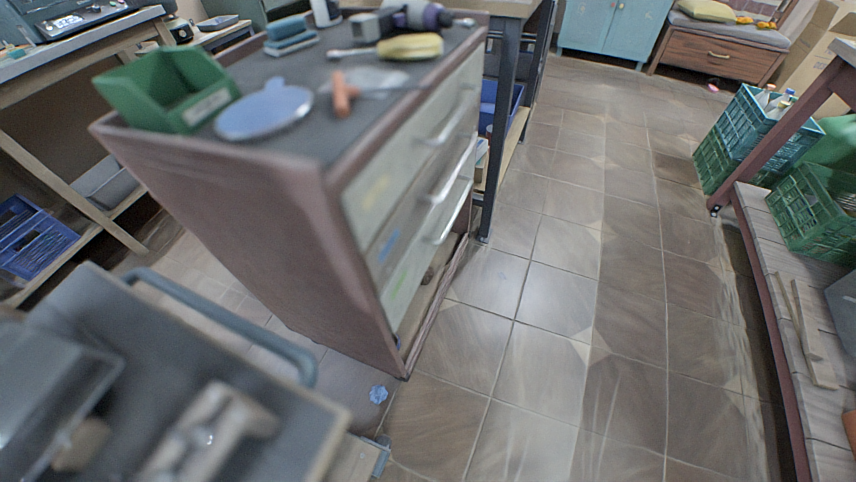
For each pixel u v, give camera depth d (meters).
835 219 0.768
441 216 0.621
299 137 0.291
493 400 0.889
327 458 0.255
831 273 0.854
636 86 2.122
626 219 1.289
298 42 0.460
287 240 0.348
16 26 0.743
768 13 1.799
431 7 0.438
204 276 1.195
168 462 0.195
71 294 0.356
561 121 1.787
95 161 1.326
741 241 1.199
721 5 1.742
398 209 0.403
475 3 0.576
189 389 0.281
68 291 0.359
